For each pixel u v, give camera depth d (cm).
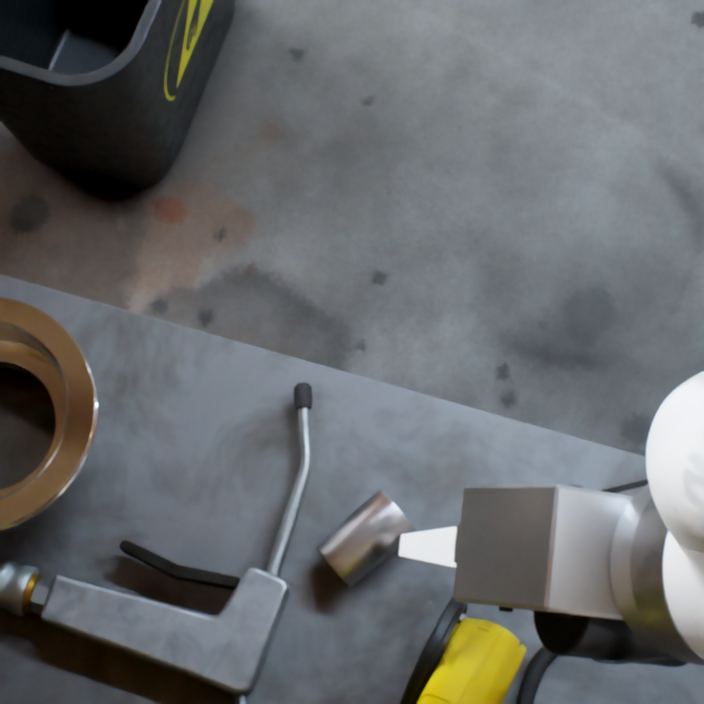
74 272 192.6
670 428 59.5
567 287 189.6
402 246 191.9
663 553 64.1
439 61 198.4
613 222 191.7
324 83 198.2
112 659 91.9
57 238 193.9
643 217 191.7
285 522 92.2
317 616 92.1
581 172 193.6
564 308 188.9
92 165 187.6
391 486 94.1
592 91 196.5
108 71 157.9
